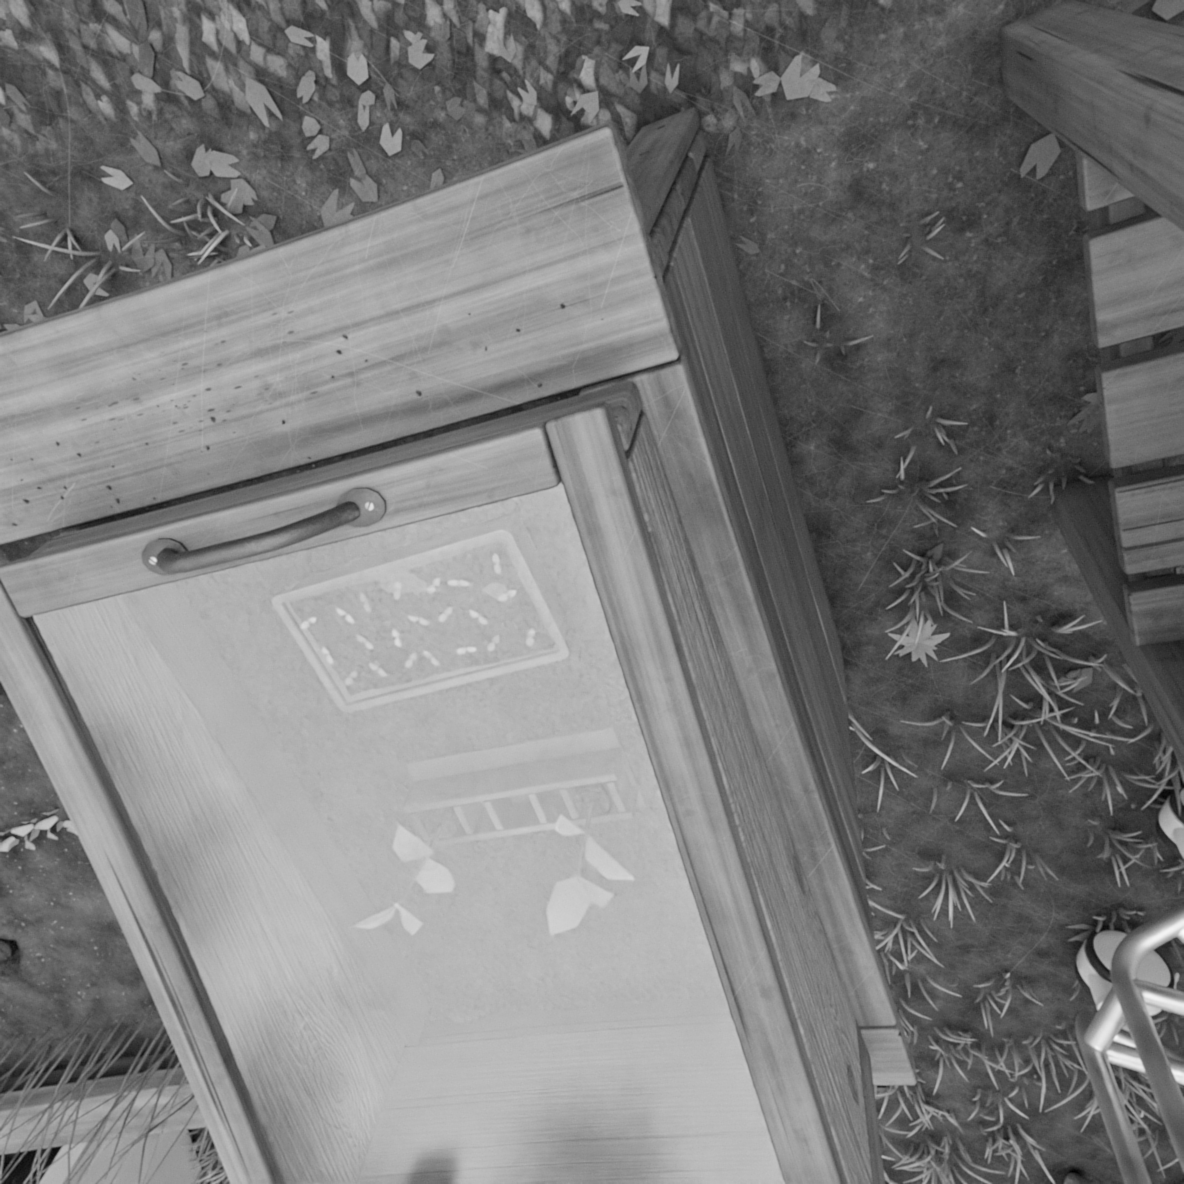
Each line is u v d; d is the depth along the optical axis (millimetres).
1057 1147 1846
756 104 1086
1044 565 1296
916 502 1269
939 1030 1762
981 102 1056
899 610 1363
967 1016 1732
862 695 1444
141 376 687
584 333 617
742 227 1147
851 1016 861
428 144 1163
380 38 1120
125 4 1155
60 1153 1968
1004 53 1011
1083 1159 1847
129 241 1289
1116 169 685
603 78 1098
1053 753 1438
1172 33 720
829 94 1071
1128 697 1372
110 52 1182
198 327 661
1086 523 1154
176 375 682
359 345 647
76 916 1100
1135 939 1297
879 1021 886
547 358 629
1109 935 1558
